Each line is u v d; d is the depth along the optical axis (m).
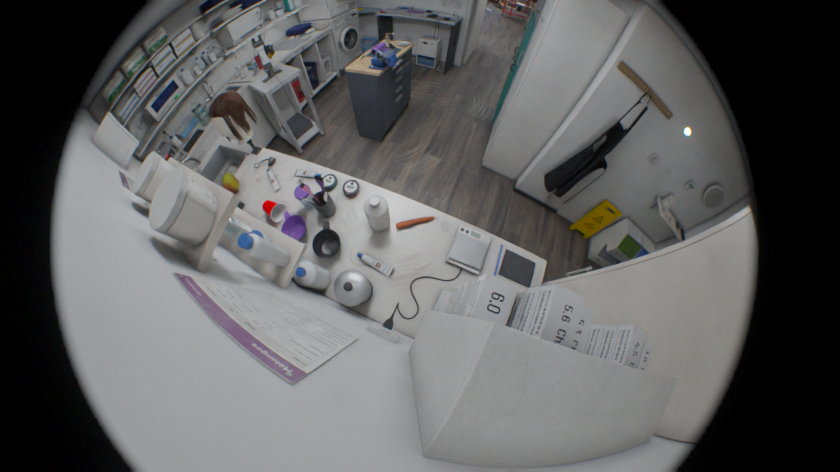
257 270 0.556
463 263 0.894
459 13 1.765
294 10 1.274
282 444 0.077
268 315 0.282
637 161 0.895
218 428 0.057
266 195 1.007
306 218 0.972
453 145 2.192
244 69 1.487
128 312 0.061
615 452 0.089
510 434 0.121
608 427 0.108
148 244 0.167
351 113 2.322
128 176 0.286
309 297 0.652
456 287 0.398
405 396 0.240
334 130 2.246
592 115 0.899
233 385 0.102
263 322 0.245
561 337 0.170
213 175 1.194
